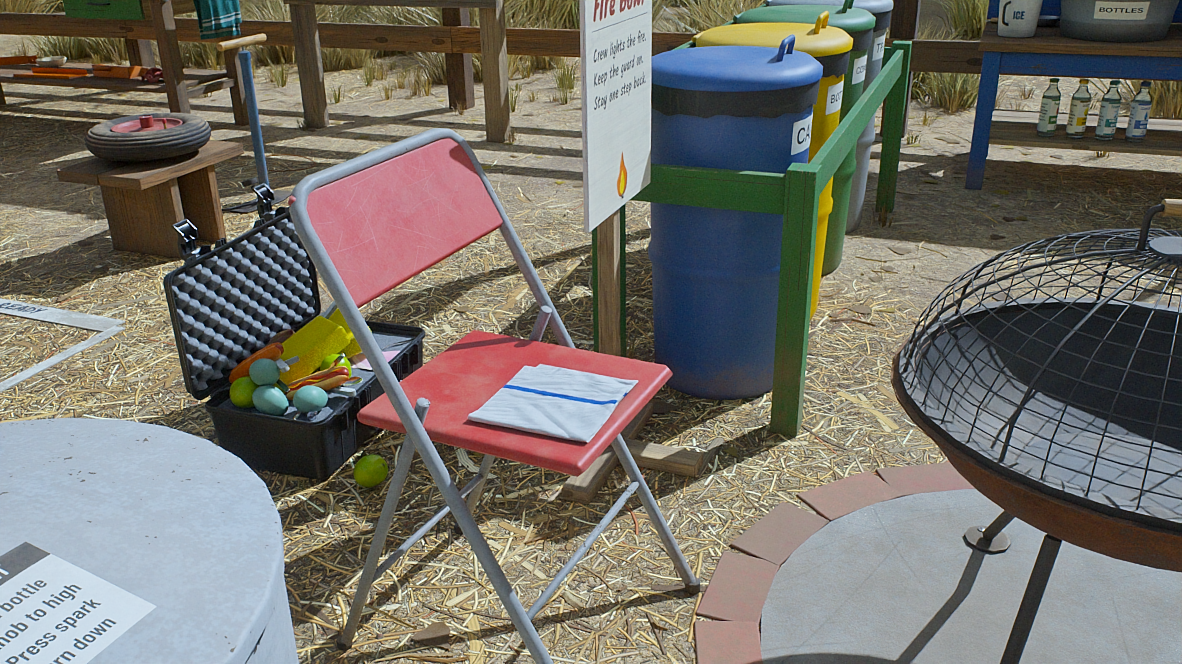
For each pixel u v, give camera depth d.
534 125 5.137
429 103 5.732
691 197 2.118
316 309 2.525
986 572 1.765
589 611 1.709
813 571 1.782
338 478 2.117
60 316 2.964
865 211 3.680
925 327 1.390
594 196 1.794
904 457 2.129
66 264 3.397
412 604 1.739
